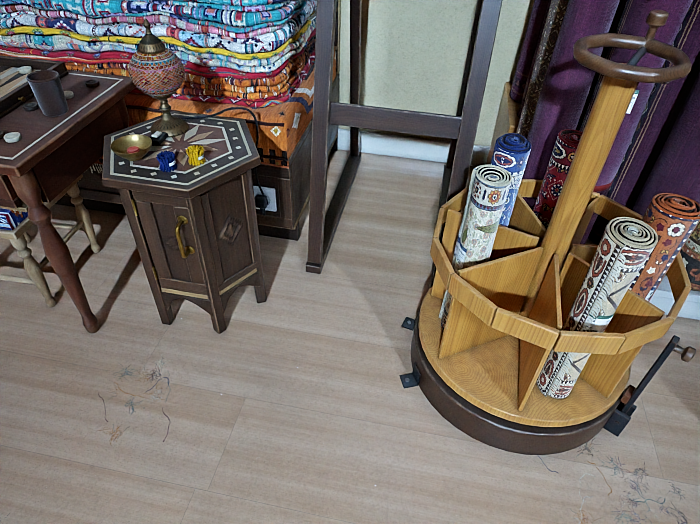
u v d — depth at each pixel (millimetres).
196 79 1443
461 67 1896
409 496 1095
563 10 1239
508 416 1107
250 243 1342
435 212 1883
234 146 1206
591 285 925
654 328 921
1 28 1461
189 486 1097
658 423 1247
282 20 1350
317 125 1390
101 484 1094
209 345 1386
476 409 1158
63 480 1098
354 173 2017
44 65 1331
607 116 871
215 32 1341
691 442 1211
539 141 1269
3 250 1653
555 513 1077
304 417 1230
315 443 1180
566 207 1005
